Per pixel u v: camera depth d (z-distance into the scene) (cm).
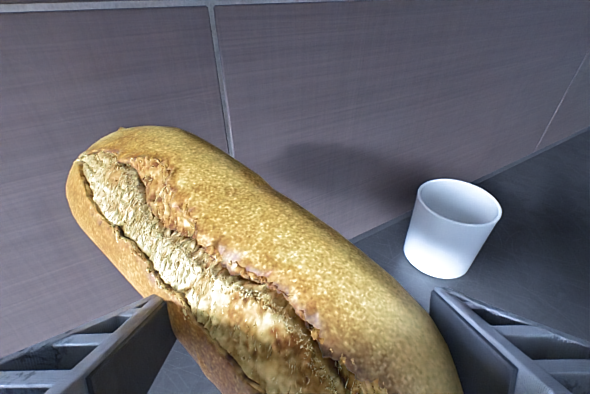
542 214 45.3
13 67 14.6
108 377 6.0
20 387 5.3
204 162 10.6
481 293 34.0
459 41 30.9
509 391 5.7
